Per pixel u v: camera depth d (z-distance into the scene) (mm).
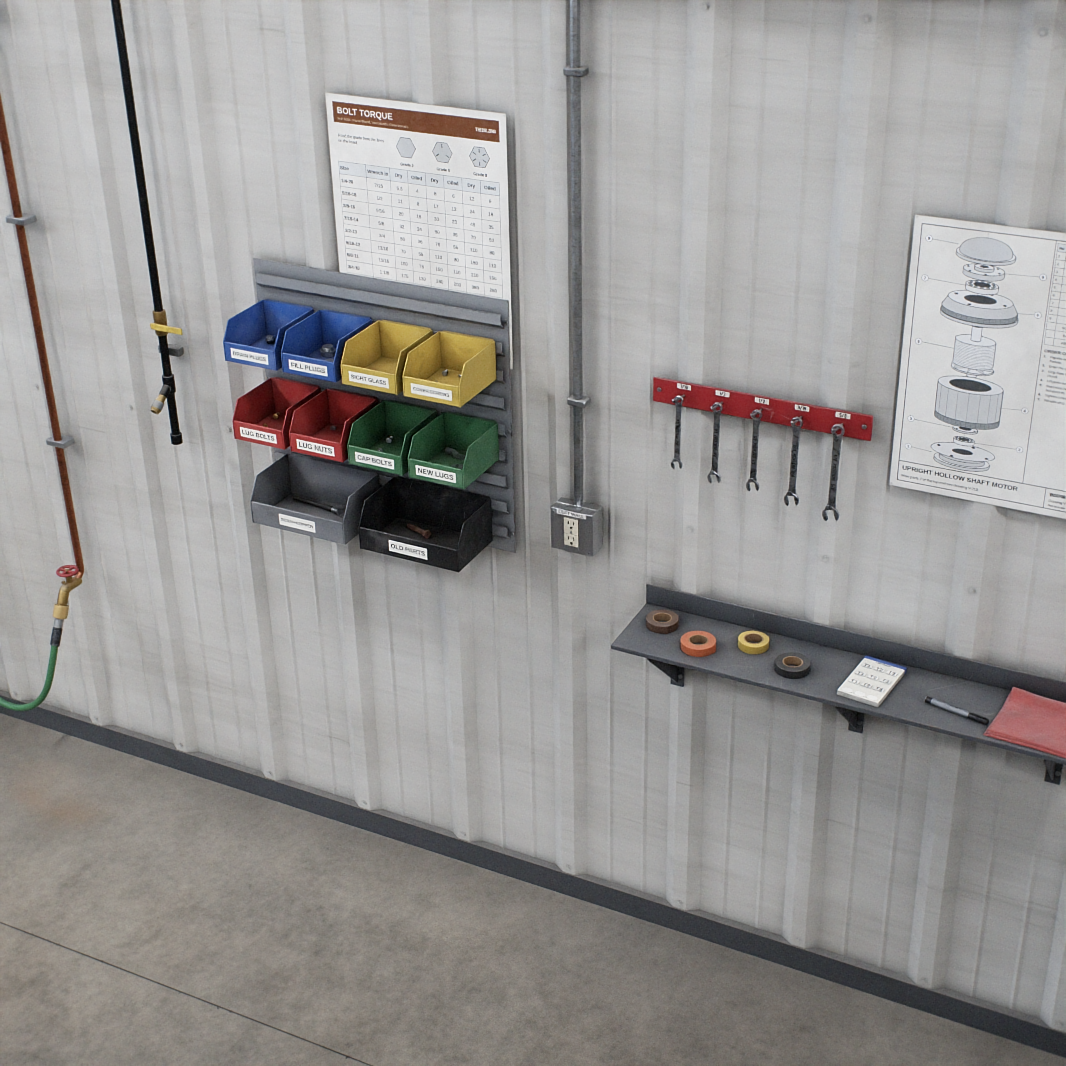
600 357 3548
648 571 3738
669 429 3549
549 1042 3849
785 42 3066
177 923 4223
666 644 3602
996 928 3740
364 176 3593
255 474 4161
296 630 4343
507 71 3350
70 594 4663
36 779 4760
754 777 3864
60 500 4508
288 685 4450
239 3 3568
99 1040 3884
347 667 4290
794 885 3929
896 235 3132
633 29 3189
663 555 3702
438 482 3643
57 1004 3987
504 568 3928
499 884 4327
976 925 3761
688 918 4127
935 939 3808
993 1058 3785
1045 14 2824
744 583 3636
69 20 3772
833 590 3521
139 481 4335
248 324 3817
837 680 3469
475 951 4113
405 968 4067
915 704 3389
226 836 4520
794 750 3776
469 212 3512
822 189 3158
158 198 3909
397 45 3438
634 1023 3895
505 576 3938
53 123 3953
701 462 3529
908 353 3203
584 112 3312
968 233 3047
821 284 3244
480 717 4179
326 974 4054
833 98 3071
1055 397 3109
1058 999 3725
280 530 4205
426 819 4436
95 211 3990
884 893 3841
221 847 4480
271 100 3641
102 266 4068
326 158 3636
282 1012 3948
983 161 2998
